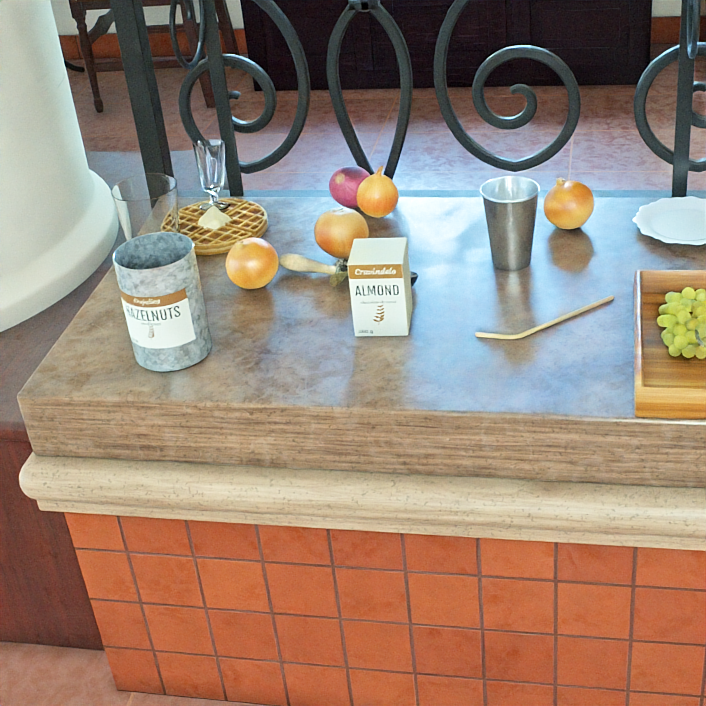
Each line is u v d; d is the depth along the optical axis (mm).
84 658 2006
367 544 1649
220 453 1582
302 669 1821
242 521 1623
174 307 1560
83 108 4311
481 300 1695
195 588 1766
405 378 1545
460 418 1474
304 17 4078
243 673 1853
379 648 1761
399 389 1525
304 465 1565
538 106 3918
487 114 1925
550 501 1481
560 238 1831
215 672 1865
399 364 1574
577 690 1730
